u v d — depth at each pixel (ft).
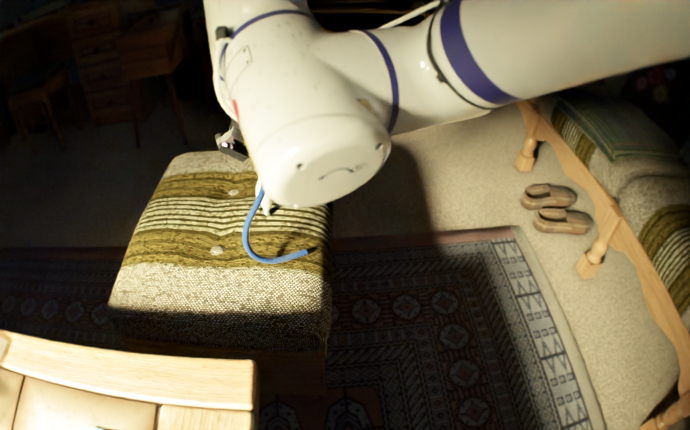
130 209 4.633
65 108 6.340
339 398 2.865
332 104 0.824
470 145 5.701
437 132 5.969
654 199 2.512
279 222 2.439
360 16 6.857
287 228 2.406
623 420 2.335
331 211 2.713
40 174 5.335
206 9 1.030
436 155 5.474
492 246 4.094
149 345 2.156
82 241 4.180
